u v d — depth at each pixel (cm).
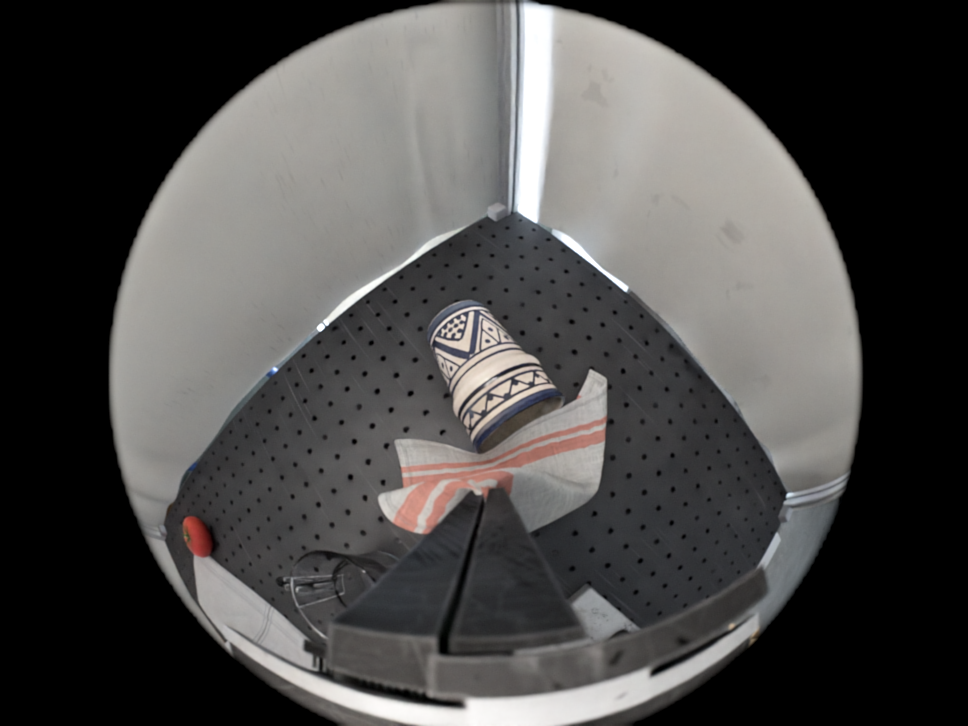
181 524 22.4
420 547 6.7
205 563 20.4
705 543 22.2
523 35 12.7
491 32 12.9
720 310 22.9
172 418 19.5
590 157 23.7
